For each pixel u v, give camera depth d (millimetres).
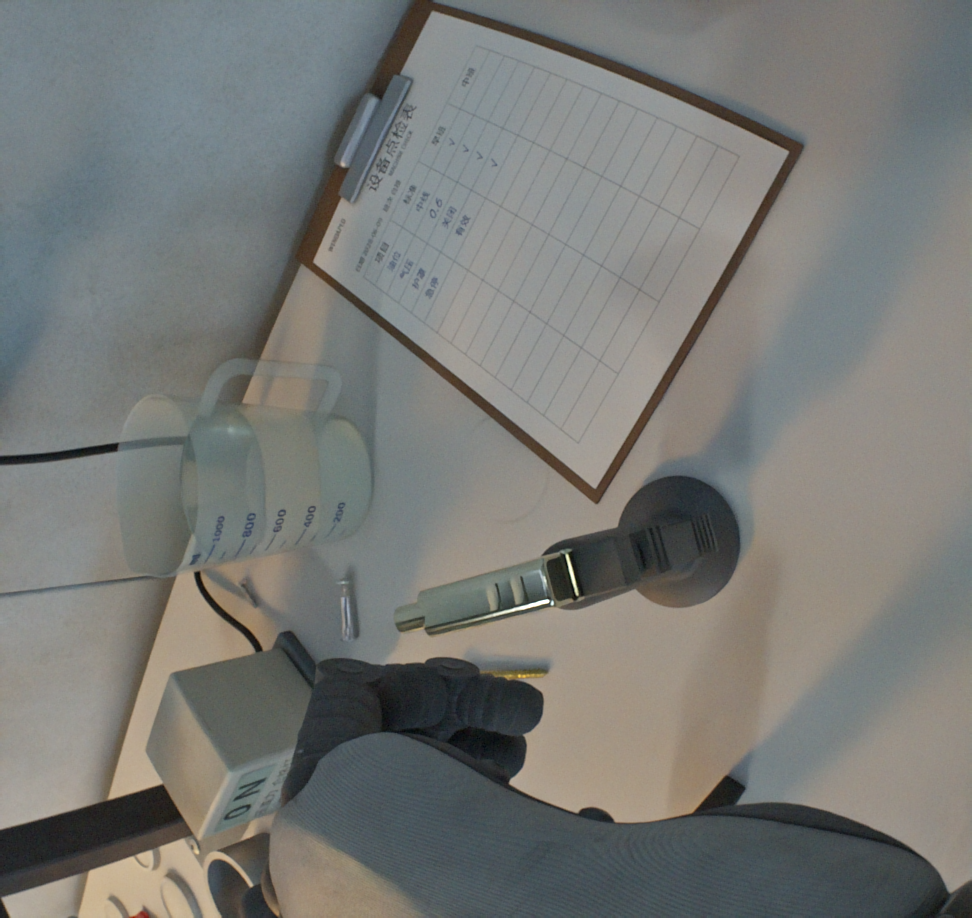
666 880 81
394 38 509
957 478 298
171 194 475
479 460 469
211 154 476
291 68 472
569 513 430
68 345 491
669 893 80
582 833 95
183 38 404
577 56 410
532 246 435
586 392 417
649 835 90
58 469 549
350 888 99
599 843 92
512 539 455
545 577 248
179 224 496
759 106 348
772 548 357
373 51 506
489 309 456
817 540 342
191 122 449
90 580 648
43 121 376
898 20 295
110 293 491
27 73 349
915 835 304
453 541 483
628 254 397
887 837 80
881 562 322
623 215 398
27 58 343
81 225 441
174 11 387
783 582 353
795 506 349
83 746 794
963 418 296
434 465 491
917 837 303
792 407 349
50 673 681
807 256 340
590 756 424
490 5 451
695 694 383
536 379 437
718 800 345
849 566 332
